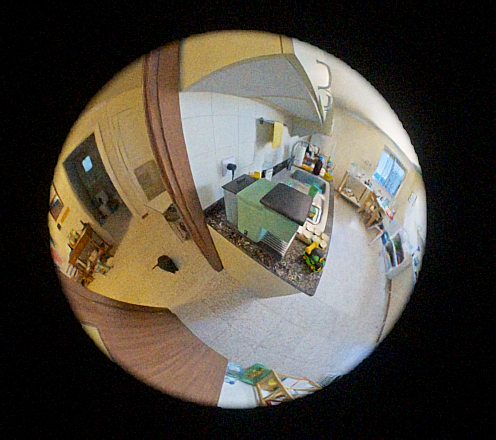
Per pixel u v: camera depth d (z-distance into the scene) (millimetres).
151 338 250
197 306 904
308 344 487
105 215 1883
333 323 574
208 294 1009
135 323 257
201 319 805
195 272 1175
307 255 363
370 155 1024
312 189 600
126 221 1709
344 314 594
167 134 215
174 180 332
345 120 1025
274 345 579
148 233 1526
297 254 408
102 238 994
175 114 188
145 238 1455
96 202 1516
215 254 860
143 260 1196
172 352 251
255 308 907
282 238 300
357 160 1438
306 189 742
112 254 1138
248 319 825
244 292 1034
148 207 1075
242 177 379
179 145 266
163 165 276
